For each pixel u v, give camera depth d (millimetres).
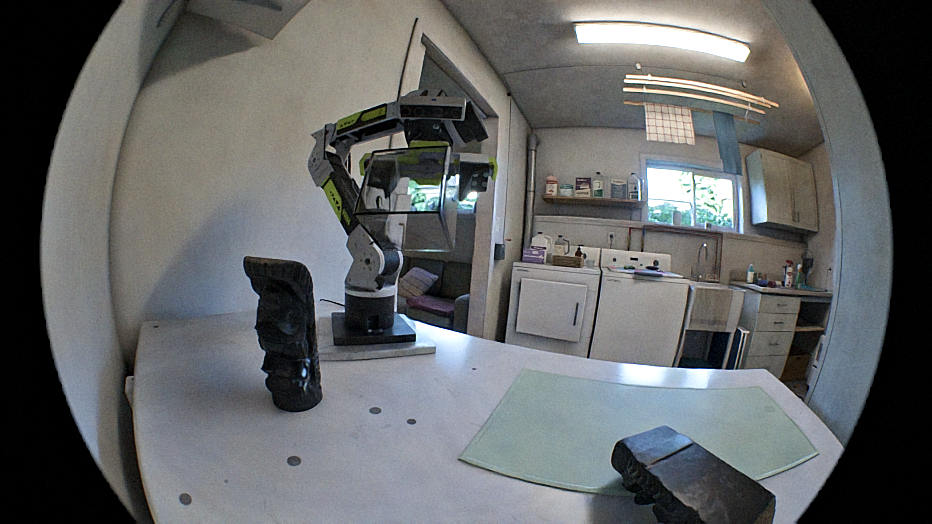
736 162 1078
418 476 159
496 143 1848
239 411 168
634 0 723
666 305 1486
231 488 78
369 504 119
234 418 154
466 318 2037
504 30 1249
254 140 471
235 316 406
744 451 99
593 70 1491
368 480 144
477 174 317
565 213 2602
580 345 1803
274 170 541
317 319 504
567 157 2575
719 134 1125
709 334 1674
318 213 689
